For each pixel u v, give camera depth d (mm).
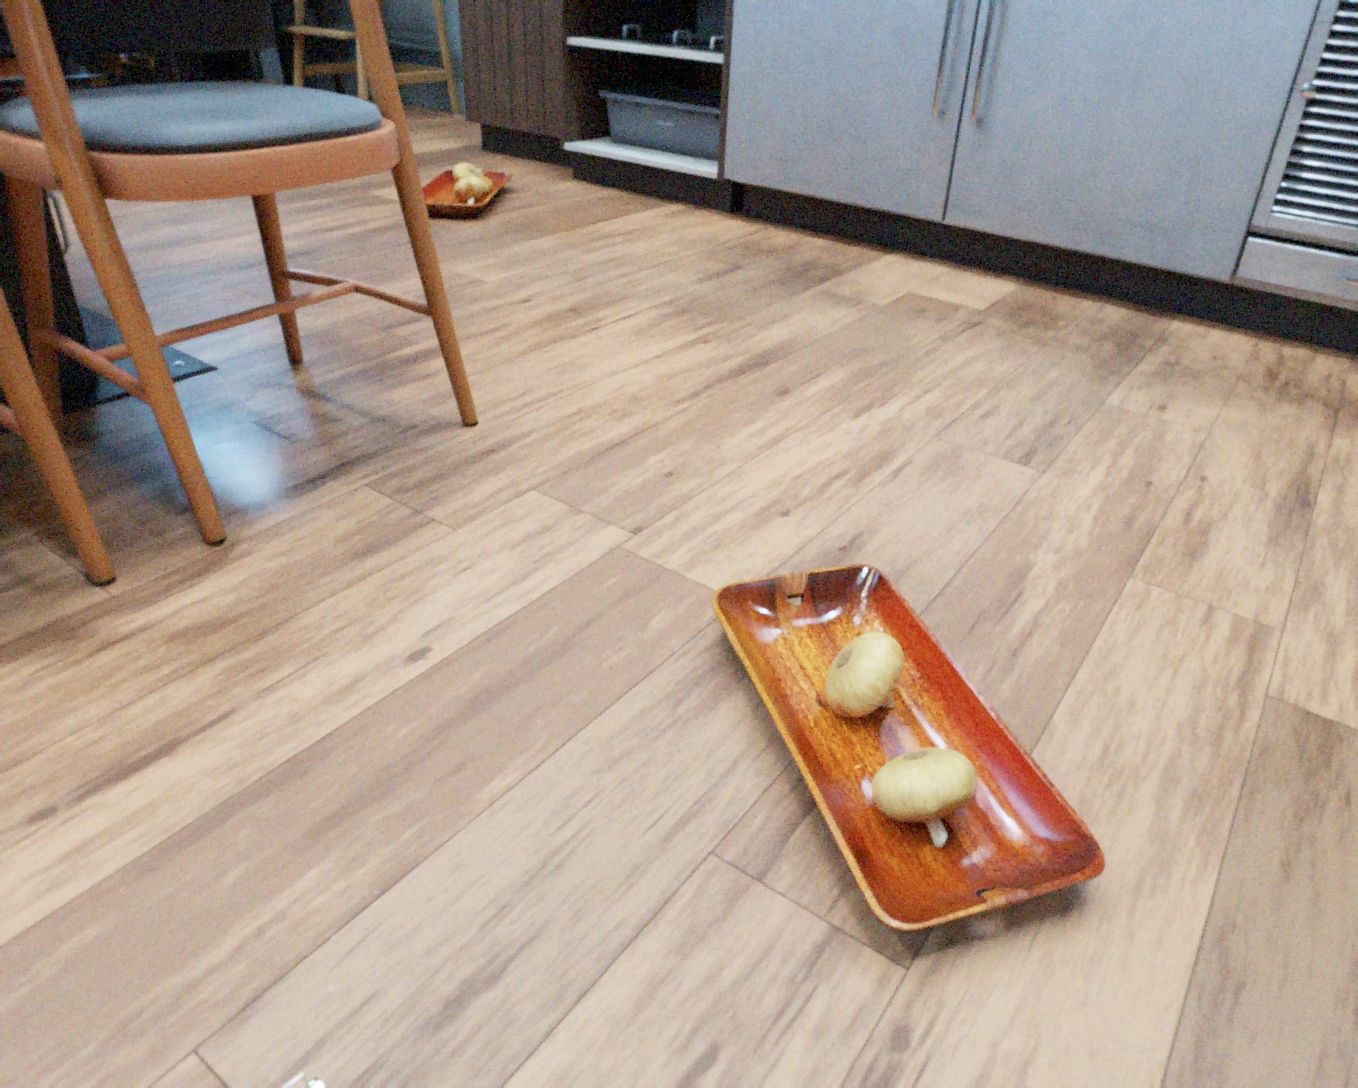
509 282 2065
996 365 1802
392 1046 624
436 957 683
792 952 705
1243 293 2076
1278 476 1460
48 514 1158
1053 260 2284
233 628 991
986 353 1856
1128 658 1040
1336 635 1100
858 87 2309
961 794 760
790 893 751
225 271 2026
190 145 993
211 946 677
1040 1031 661
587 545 1173
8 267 1328
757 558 1171
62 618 987
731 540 1203
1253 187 1918
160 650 953
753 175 2569
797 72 2383
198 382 1523
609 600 1077
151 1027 623
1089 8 1961
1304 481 1450
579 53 2860
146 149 984
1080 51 2002
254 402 1470
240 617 1008
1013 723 938
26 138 1031
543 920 715
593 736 889
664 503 1274
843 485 1348
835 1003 671
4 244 1315
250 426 1398
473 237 2366
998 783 836
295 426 1406
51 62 927
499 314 1883
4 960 656
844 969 695
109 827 761
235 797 797
